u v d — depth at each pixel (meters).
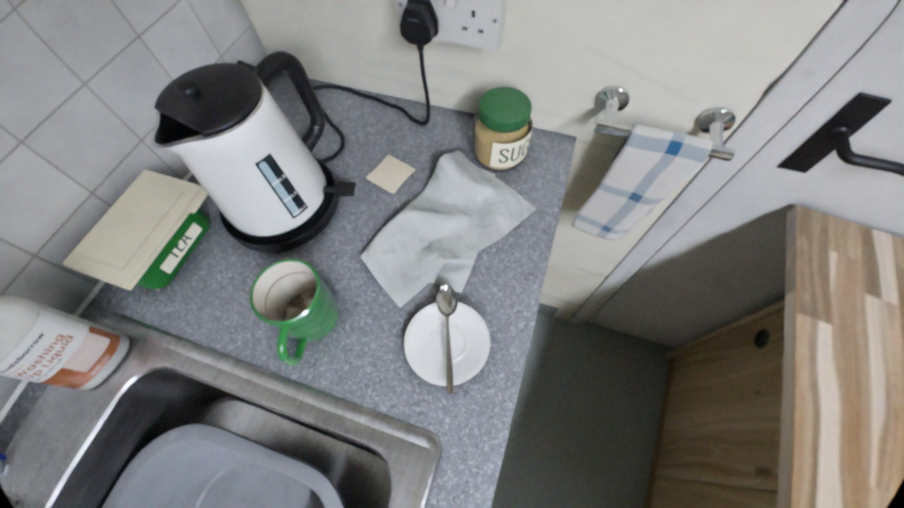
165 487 0.502
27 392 0.479
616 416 1.277
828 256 0.603
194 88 0.398
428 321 0.507
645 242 0.872
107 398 0.473
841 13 0.407
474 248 0.568
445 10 0.505
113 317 0.523
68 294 0.512
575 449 1.232
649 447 1.230
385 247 0.560
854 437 0.478
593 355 1.376
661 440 1.206
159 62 0.546
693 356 1.192
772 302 0.941
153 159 0.578
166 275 0.535
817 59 0.454
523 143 0.590
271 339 0.509
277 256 0.570
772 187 0.651
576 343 1.398
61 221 0.481
